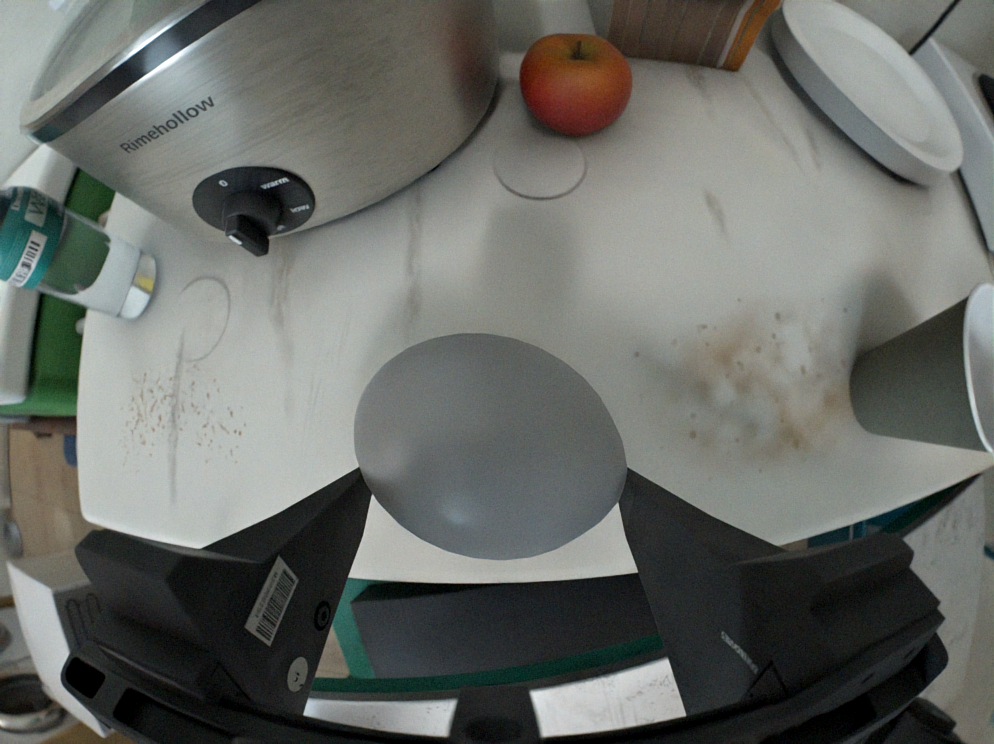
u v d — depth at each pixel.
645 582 0.099
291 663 0.068
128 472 0.233
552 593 0.593
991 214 0.189
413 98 0.168
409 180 0.227
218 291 0.247
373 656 0.590
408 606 0.602
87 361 0.252
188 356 0.242
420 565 0.213
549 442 0.089
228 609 0.053
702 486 0.210
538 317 0.230
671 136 0.244
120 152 0.114
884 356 0.176
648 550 0.098
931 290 0.214
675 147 0.242
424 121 0.187
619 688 0.219
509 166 0.246
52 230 0.140
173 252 0.257
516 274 0.234
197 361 0.241
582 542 0.210
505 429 0.088
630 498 0.111
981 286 0.106
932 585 0.201
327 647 0.892
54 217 0.140
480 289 0.234
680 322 0.224
